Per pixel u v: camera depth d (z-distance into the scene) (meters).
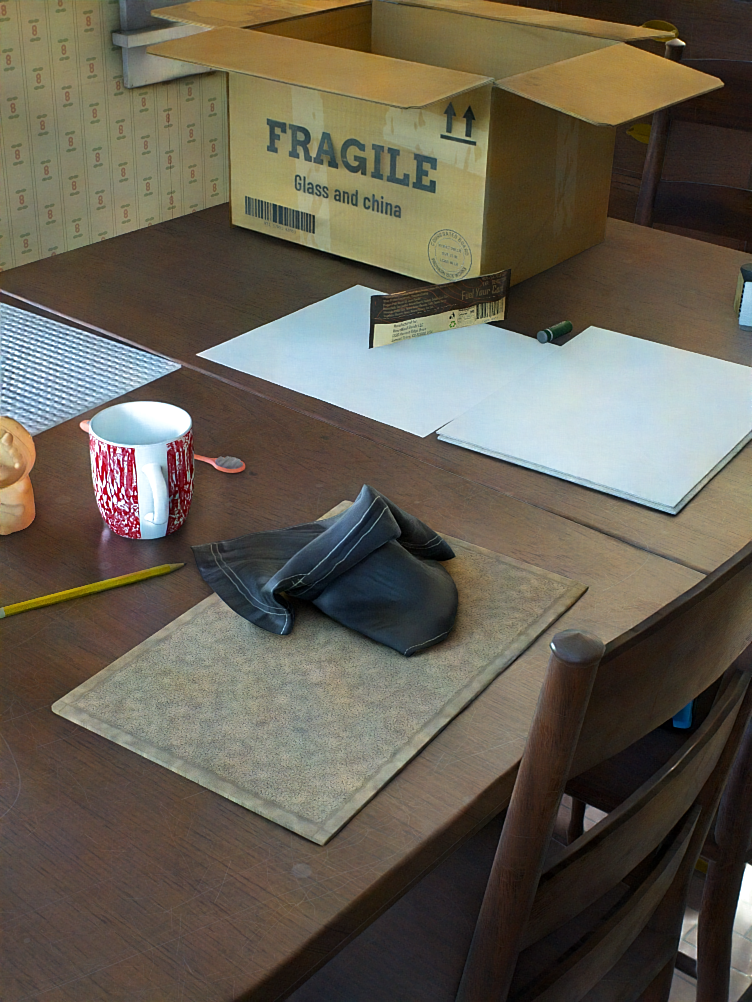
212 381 1.470
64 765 0.939
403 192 1.695
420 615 1.071
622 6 2.999
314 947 0.817
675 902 1.222
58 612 1.094
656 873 1.078
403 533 1.123
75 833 0.883
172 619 1.090
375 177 1.707
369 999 1.169
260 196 1.840
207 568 1.151
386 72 1.580
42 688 1.010
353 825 0.896
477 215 1.643
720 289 1.745
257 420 1.394
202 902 0.836
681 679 0.862
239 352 1.537
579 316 1.655
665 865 1.087
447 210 1.665
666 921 1.232
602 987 1.187
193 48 1.673
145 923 0.820
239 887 0.847
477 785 0.933
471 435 1.364
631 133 3.055
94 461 1.166
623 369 1.511
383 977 1.189
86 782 0.925
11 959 0.794
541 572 1.157
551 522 1.236
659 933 1.241
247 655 1.046
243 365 1.507
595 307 1.681
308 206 1.795
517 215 1.689
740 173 2.964
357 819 0.901
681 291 1.735
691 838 1.181
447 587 1.096
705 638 0.859
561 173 1.740
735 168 2.967
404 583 1.084
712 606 0.840
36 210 2.864
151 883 0.848
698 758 0.993
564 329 1.593
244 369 1.498
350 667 1.036
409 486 1.285
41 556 1.164
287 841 0.882
